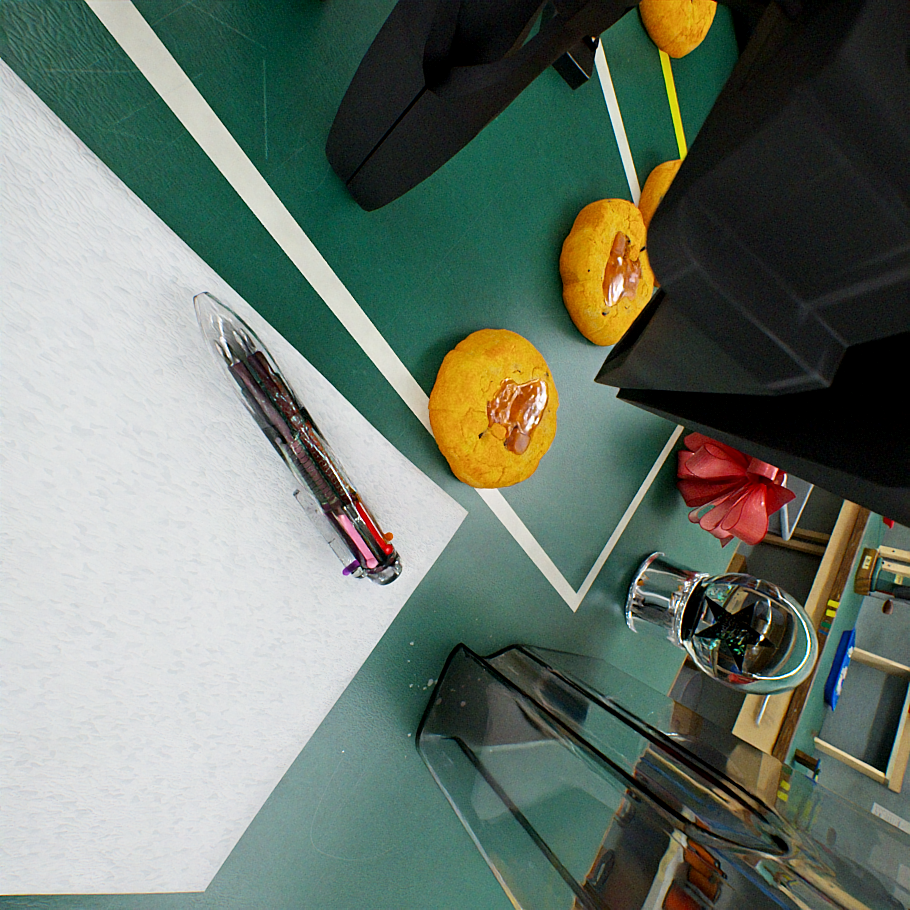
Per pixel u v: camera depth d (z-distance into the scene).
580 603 0.333
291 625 0.181
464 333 0.216
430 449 0.215
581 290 0.246
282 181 0.153
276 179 0.151
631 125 0.275
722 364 0.054
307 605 0.185
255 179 0.147
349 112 0.129
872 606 1.874
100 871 0.150
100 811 0.147
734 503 0.363
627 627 0.395
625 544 0.365
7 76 0.108
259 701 0.178
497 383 0.209
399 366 0.195
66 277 0.120
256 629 0.172
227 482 0.154
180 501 0.146
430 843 0.266
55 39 0.113
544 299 0.250
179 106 0.131
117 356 0.130
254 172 0.147
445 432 0.201
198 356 0.144
